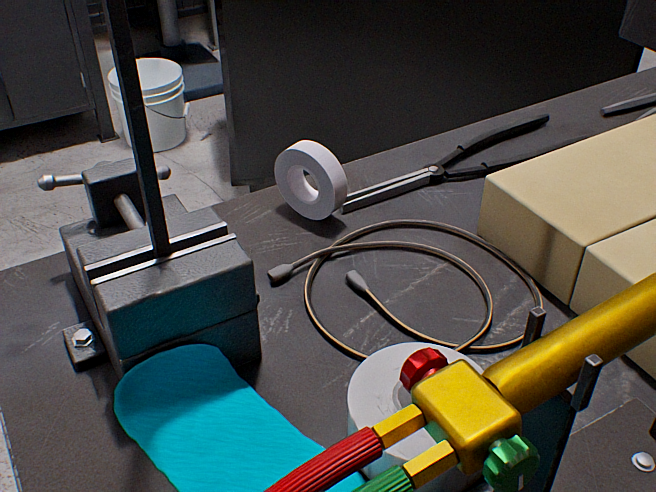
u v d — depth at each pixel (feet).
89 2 10.044
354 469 0.928
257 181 7.009
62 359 1.732
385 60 6.397
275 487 0.912
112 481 1.470
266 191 2.300
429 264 2.011
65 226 1.881
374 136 6.875
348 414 1.473
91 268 1.520
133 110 1.330
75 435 1.559
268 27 6.057
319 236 2.113
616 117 2.681
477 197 2.271
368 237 2.109
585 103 2.771
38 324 1.826
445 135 2.581
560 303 1.885
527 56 6.574
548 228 1.834
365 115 6.718
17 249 6.657
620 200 1.892
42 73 7.442
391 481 0.883
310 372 1.697
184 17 11.210
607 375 1.691
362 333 1.799
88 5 9.709
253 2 5.908
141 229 1.627
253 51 6.170
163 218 1.499
